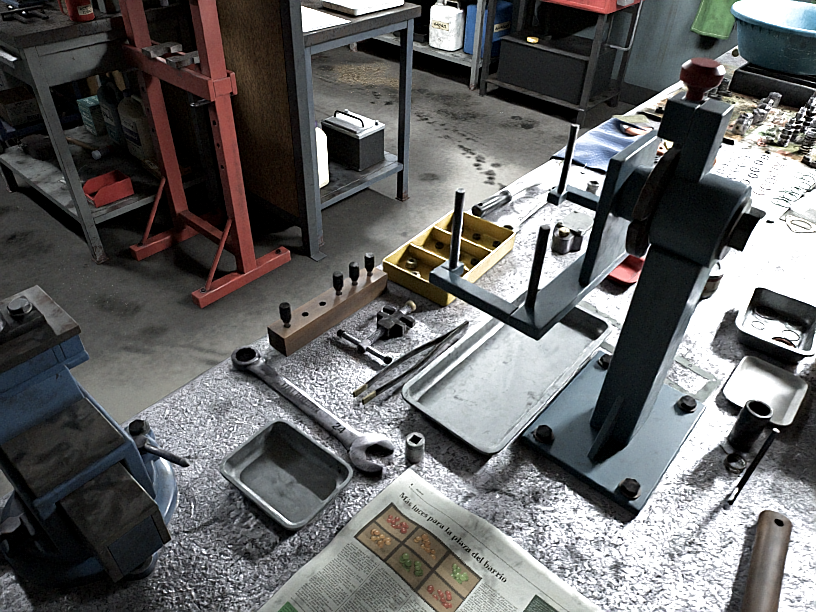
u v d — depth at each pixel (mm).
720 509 653
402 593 565
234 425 721
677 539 624
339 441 704
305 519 605
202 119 2548
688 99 504
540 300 593
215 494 648
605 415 698
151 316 2227
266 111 2278
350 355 821
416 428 727
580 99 3703
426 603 562
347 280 895
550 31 3998
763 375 814
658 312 587
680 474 687
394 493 641
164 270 2449
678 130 510
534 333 564
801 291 969
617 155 536
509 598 570
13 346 539
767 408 688
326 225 2753
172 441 700
